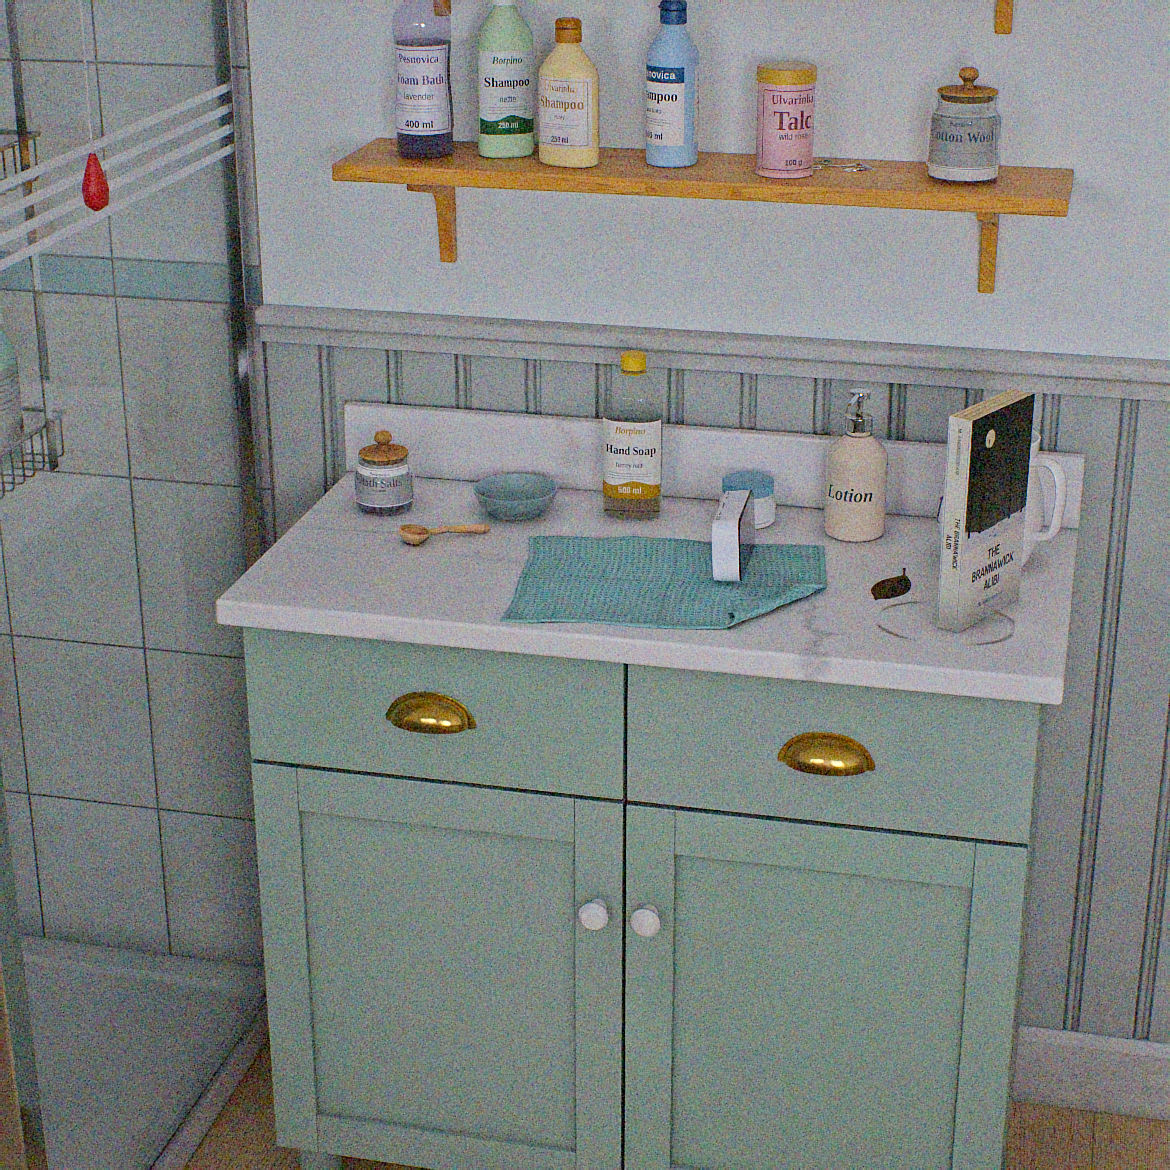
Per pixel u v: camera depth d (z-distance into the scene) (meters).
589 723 2.419
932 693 2.310
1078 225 2.567
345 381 2.844
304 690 2.489
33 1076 2.404
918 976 2.447
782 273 2.671
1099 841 2.832
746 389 2.722
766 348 2.675
